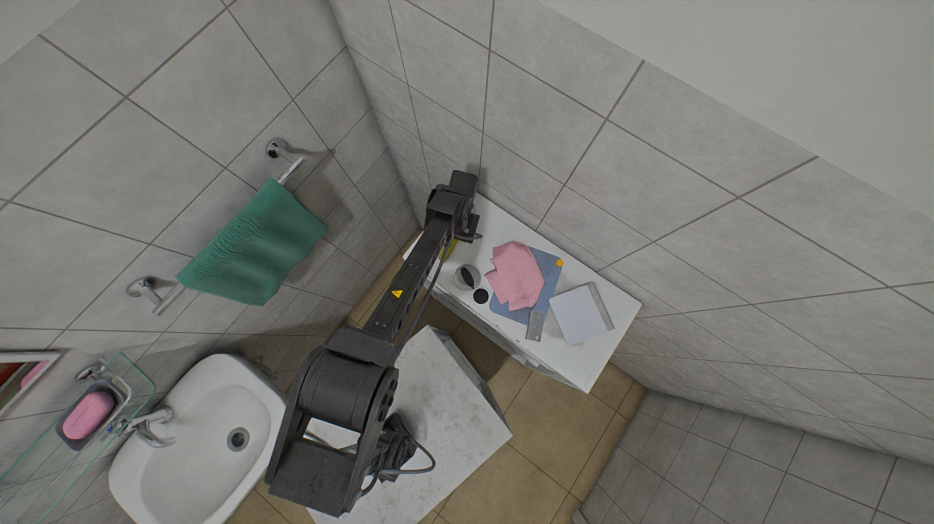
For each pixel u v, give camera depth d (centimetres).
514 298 86.8
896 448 68.9
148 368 81.7
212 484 96.5
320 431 78.3
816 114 30.5
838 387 63.9
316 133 81.6
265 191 69.7
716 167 41.4
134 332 72.0
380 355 32.2
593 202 64.1
